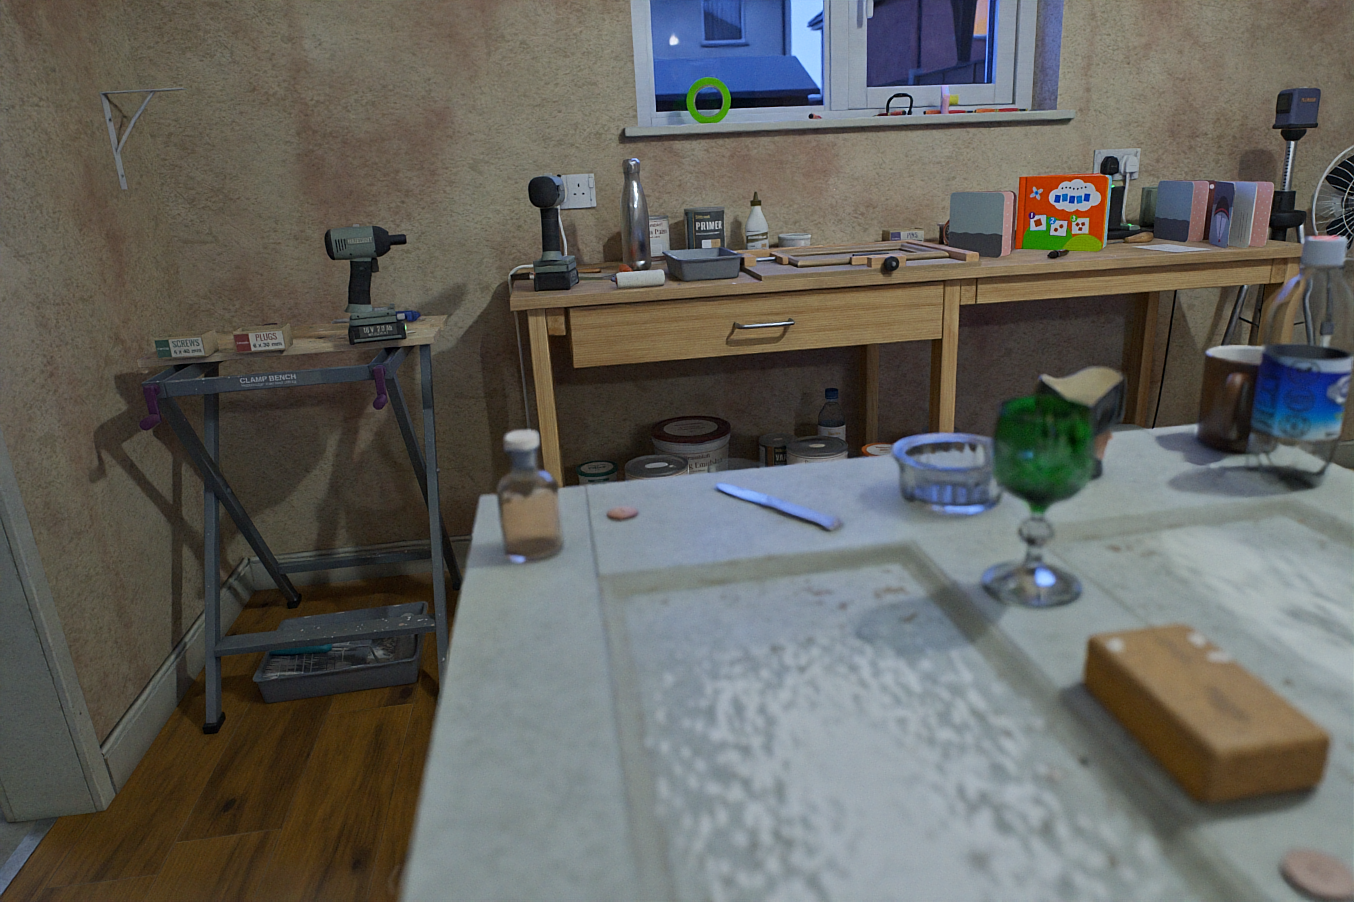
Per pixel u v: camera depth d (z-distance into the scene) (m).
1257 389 0.800
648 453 2.591
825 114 2.513
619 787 0.452
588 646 0.587
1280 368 0.767
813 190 2.435
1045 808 0.436
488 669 0.565
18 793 1.592
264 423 2.387
